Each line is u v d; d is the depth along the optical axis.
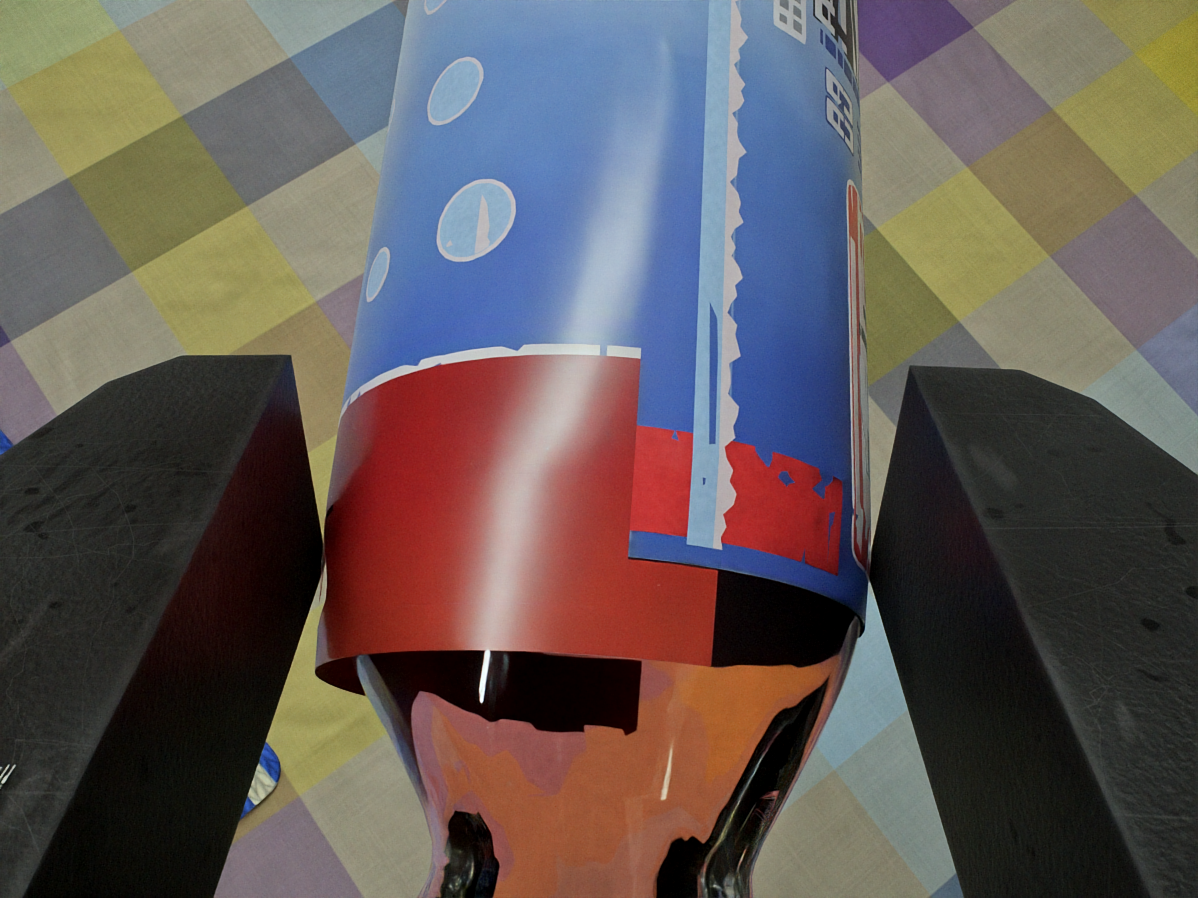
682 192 0.100
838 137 0.115
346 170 0.497
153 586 0.072
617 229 0.098
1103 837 0.059
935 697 0.089
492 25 0.111
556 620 0.086
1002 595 0.075
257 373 0.095
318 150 0.500
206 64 0.510
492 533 0.089
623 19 0.106
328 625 0.100
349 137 0.503
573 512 0.089
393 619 0.092
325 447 0.456
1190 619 0.071
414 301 0.103
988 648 0.077
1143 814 0.058
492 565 0.089
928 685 0.091
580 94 0.104
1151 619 0.071
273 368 0.096
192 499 0.080
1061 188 0.515
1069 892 0.063
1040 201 0.513
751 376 0.096
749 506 0.092
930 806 0.425
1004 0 0.547
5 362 0.460
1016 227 0.508
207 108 0.503
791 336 0.100
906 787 0.427
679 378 0.093
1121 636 0.069
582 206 0.099
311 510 0.106
